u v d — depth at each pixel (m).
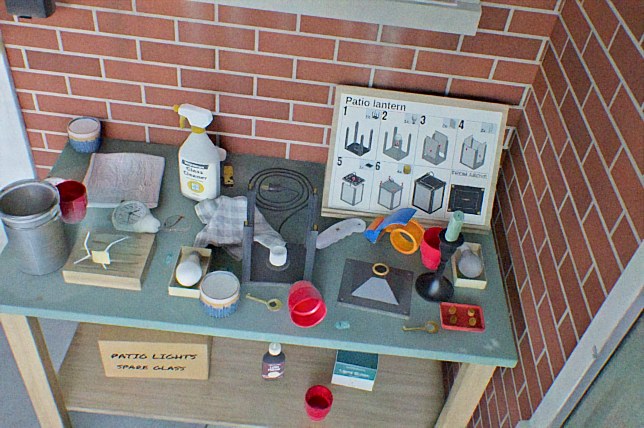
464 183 1.658
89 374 1.868
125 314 1.371
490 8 1.505
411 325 1.429
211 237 1.527
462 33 1.514
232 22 1.566
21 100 1.756
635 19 1.124
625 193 1.089
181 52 1.629
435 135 1.637
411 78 1.642
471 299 1.505
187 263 1.418
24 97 1.749
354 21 1.546
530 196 1.552
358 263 1.539
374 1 1.473
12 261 1.447
